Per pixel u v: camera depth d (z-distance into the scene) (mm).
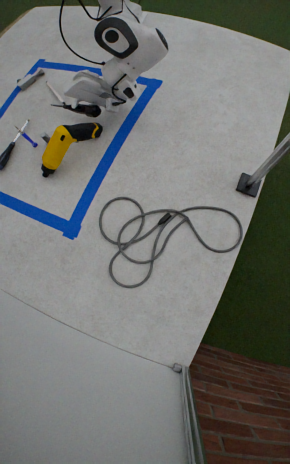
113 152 661
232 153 670
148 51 460
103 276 605
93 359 460
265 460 358
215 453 367
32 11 800
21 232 617
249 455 373
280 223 1378
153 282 606
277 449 405
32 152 658
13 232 616
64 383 330
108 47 433
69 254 612
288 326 1280
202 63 728
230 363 1036
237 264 1333
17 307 534
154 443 261
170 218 626
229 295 1304
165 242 616
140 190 644
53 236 618
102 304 593
